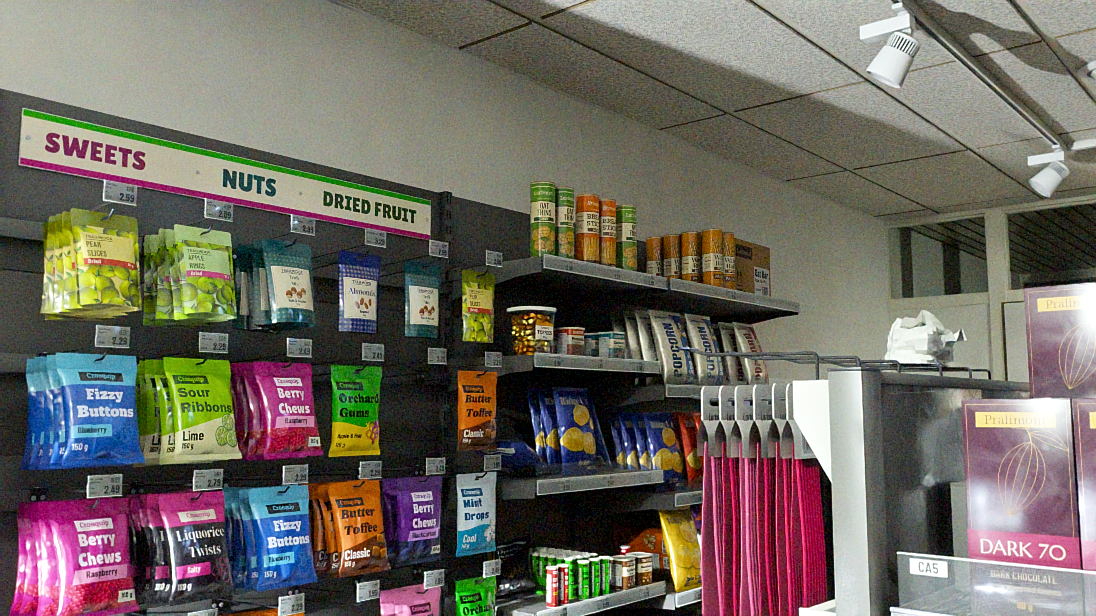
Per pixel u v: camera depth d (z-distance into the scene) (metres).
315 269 2.611
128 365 1.937
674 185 4.229
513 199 3.393
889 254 6.149
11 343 2.040
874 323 5.904
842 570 0.788
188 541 1.957
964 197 5.437
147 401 2.034
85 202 2.183
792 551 0.874
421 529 2.476
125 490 2.165
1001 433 0.768
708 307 3.915
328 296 2.686
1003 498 0.763
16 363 2.008
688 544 3.279
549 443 3.029
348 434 2.324
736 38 3.120
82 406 1.815
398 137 2.995
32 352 2.071
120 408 1.867
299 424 2.175
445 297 3.012
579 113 3.730
